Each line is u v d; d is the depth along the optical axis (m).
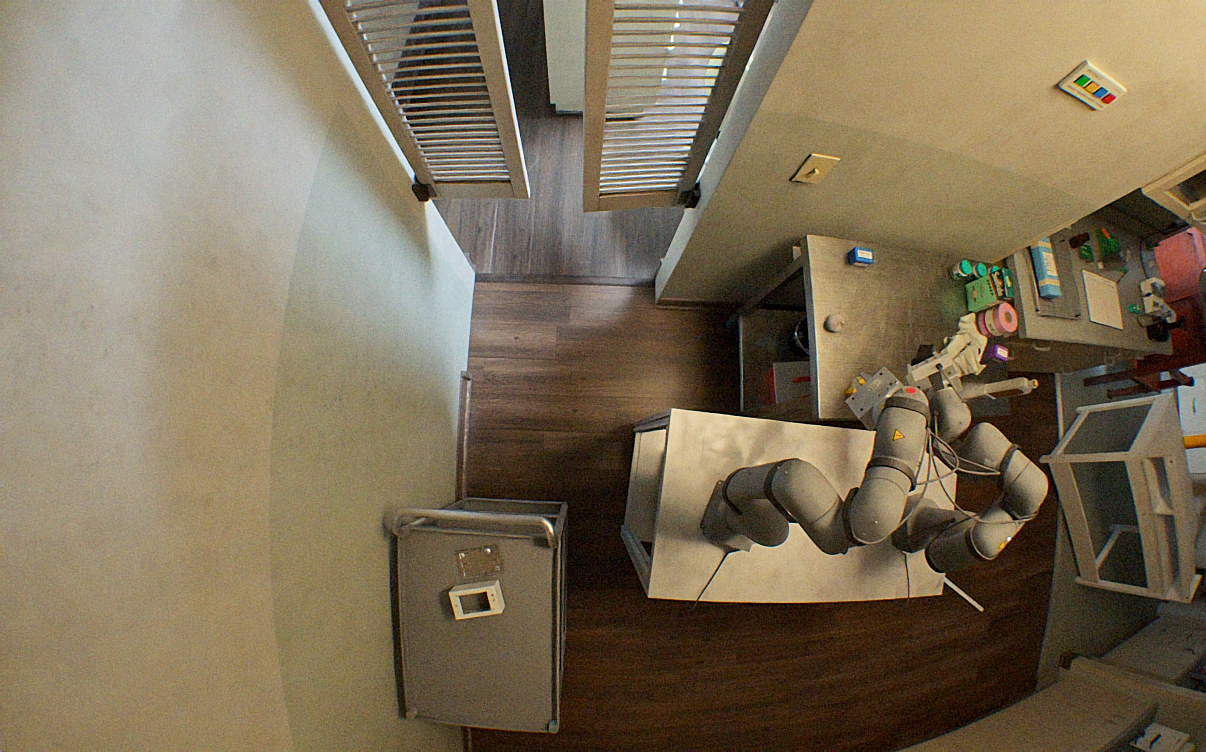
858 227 1.239
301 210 0.701
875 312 1.235
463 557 1.111
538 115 2.235
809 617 1.893
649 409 2.016
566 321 2.060
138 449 0.366
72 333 0.273
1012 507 0.694
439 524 1.430
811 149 0.905
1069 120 0.604
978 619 1.914
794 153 0.927
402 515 1.039
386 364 1.136
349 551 0.900
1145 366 1.688
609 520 1.928
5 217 0.173
